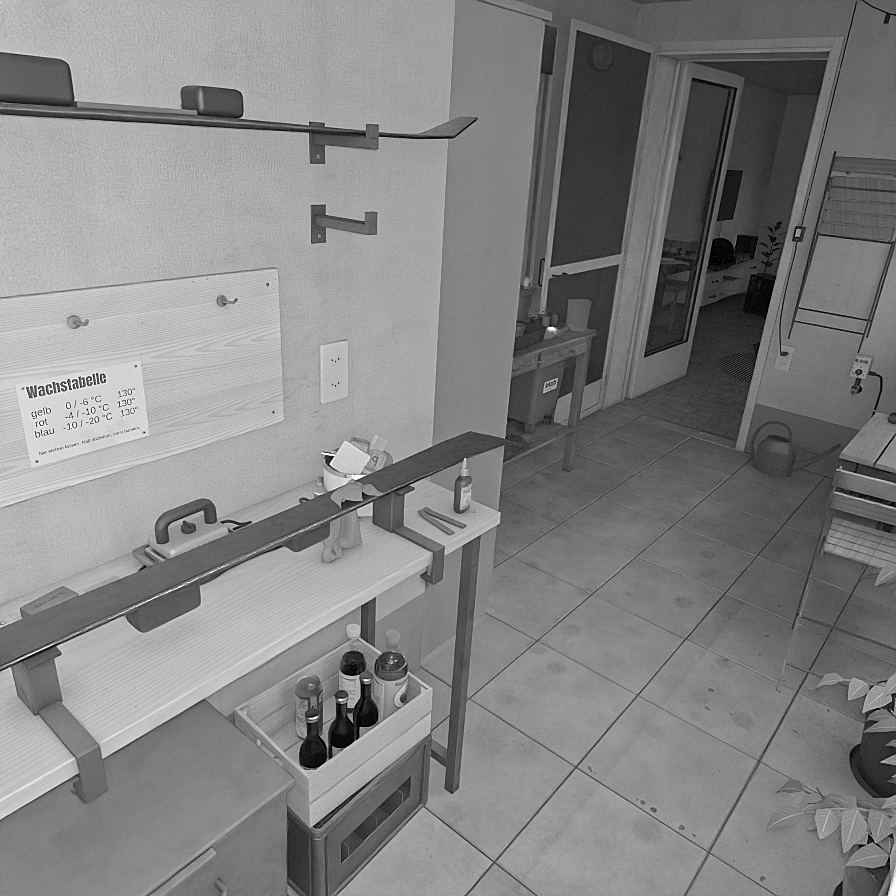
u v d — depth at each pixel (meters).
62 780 0.940
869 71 3.453
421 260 1.809
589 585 2.937
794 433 4.141
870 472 3.937
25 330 1.122
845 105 3.552
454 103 1.778
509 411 3.742
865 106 3.501
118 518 1.366
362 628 2.021
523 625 2.667
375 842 1.761
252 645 1.168
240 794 1.320
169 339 1.316
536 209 3.905
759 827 1.924
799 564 3.187
